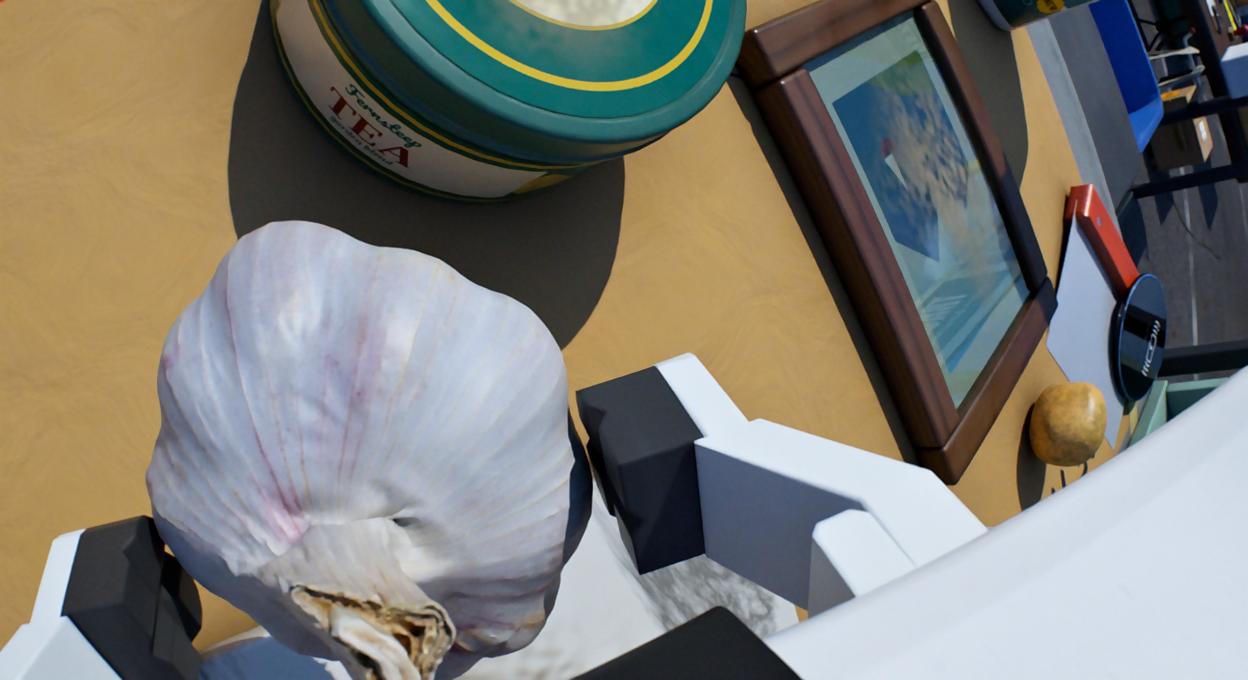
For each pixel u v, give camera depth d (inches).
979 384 13.76
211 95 6.94
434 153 7.08
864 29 12.75
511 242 8.90
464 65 6.12
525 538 3.12
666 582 8.82
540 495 3.21
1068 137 20.08
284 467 2.70
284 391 2.78
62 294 5.85
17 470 5.35
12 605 5.07
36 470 5.48
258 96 7.25
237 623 6.46
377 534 2.63
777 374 11.20
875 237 11.98
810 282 11.89
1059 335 17.46
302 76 7.02
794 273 11.69
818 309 11.92
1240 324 177.14
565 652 7.90
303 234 3.20
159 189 6.55
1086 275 18.60
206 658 5.76
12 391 5.42
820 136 11.47
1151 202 119.73
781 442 3.00
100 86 6.19
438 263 3.34
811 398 11.59
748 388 10.82
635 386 3.48
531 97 6.48
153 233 6.48
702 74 7.73
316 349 2.86
